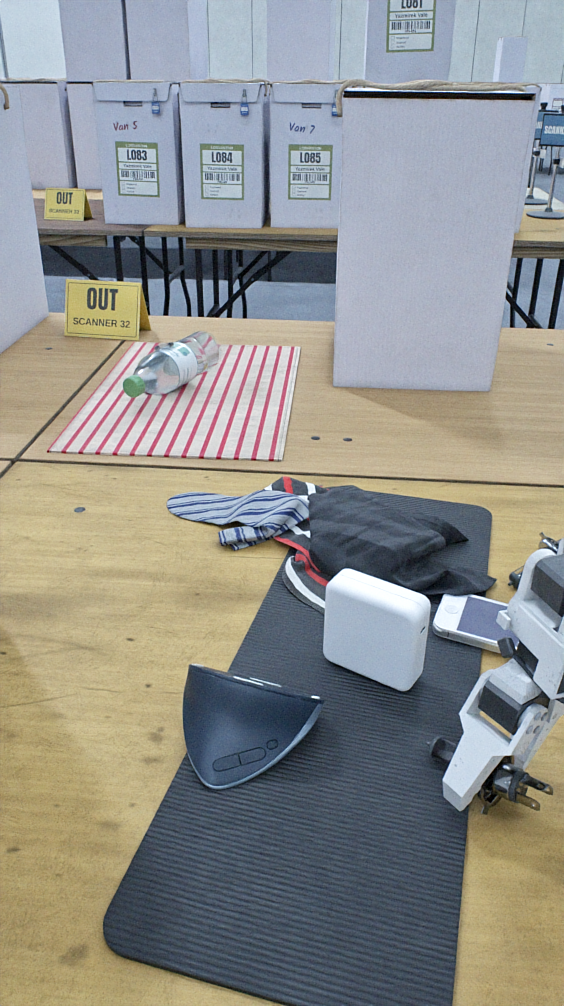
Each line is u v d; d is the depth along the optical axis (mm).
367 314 1171
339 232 1118
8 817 512
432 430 1082
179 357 1171
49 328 1504
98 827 506
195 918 447
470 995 414
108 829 504
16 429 1073
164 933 439
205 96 2334
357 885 467
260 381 1240
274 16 3008
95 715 595
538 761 558
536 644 474
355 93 1029
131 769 548
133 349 1381
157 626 692
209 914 450
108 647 666
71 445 1020
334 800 522
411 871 475
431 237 1110
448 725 584
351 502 847
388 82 2307
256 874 473
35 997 411
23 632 682
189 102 2350
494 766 498
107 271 5189
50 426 1084
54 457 996
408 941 436
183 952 430
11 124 1362
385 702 605
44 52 7140
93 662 648
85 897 462
